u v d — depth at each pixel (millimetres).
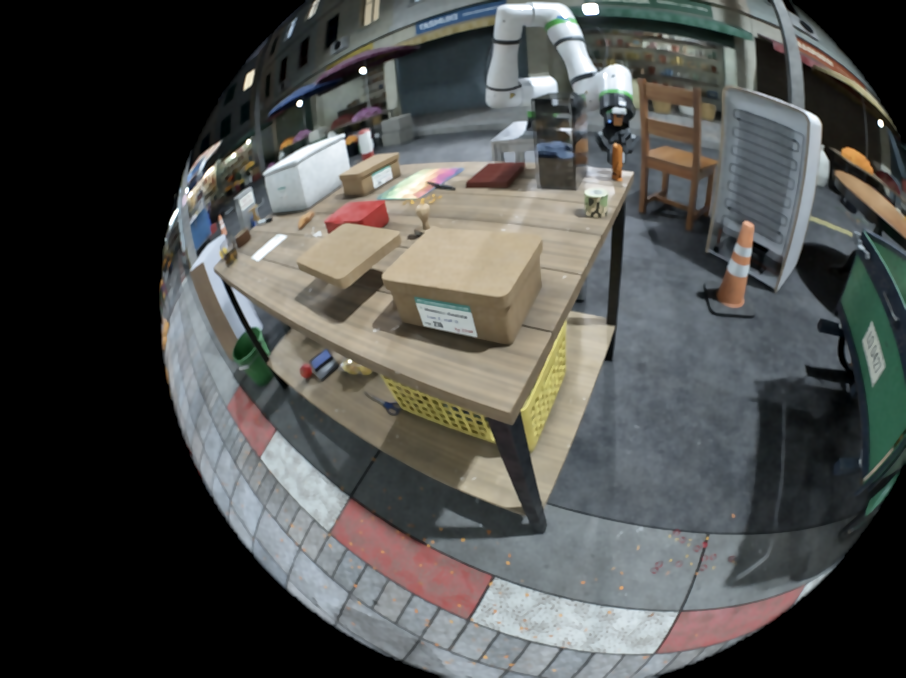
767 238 1684
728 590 619
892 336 518
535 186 923
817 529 663
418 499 999
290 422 1194
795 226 1453
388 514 935
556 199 846
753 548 730
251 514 704
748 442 1081
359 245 552
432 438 990
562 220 756
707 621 526
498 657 493
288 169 940
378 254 536
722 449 1082
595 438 1187
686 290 1795
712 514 889
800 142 1213
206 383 1273
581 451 1150
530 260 482
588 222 744
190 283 2622
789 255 1601
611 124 909
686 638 481
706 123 5334
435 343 490
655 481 1029
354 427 1003
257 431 1109
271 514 774
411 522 923
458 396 420
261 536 625
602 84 897
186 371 1298
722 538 804
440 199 906
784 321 1556
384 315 543
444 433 1005
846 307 895
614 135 914
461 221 784
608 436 1190
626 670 389
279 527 737
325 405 1066
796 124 1173
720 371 1365
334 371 1198
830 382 1201
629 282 1869
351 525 867
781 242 1594
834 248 2148
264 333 1681
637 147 4014
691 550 798
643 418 1235
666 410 1251
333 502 929
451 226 769
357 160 5014
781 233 1587
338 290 609
